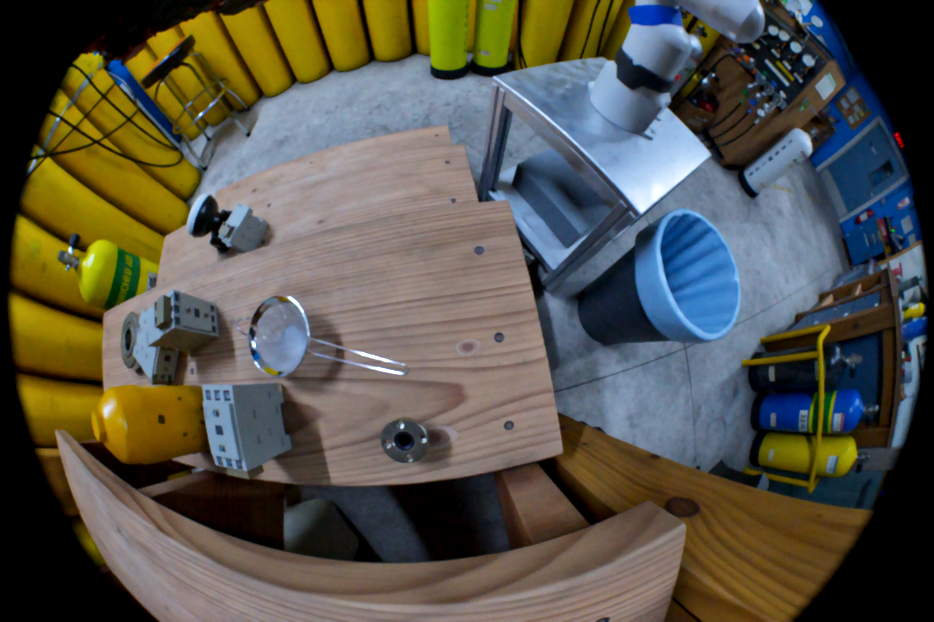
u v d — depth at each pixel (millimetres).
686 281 599
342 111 1055
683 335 427
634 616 55
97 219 311
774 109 562
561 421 447
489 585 73
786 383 596
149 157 559
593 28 802
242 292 265
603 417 788
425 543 665
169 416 151
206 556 54
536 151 1018
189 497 144
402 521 684
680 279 617
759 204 1096
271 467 220
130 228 510
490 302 274
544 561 84
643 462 209
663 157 407
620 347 844
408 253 283
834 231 1294
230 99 963
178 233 468
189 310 201
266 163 977
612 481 197
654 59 261
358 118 1041
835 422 272
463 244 287
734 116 864
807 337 587
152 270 434
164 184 733
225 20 474
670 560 65
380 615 57
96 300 228
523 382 257
